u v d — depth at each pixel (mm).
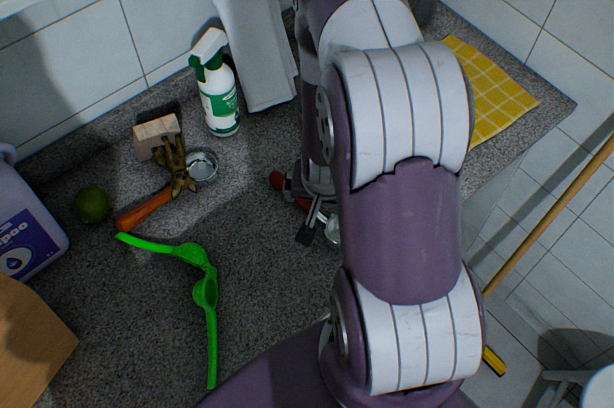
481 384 1839
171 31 1094
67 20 928
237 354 965
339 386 477
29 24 888
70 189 1112
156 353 962
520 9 1235
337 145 377
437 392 466
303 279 1034
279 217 1094
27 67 938
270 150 1169
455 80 366
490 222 1775
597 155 1204
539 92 1263
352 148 374
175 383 939
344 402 505
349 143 368
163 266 1039
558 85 1271
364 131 360
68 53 972
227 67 1065
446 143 372
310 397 527
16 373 840
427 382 430
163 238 1066
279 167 1150
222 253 1055
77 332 976
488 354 1833
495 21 1308
